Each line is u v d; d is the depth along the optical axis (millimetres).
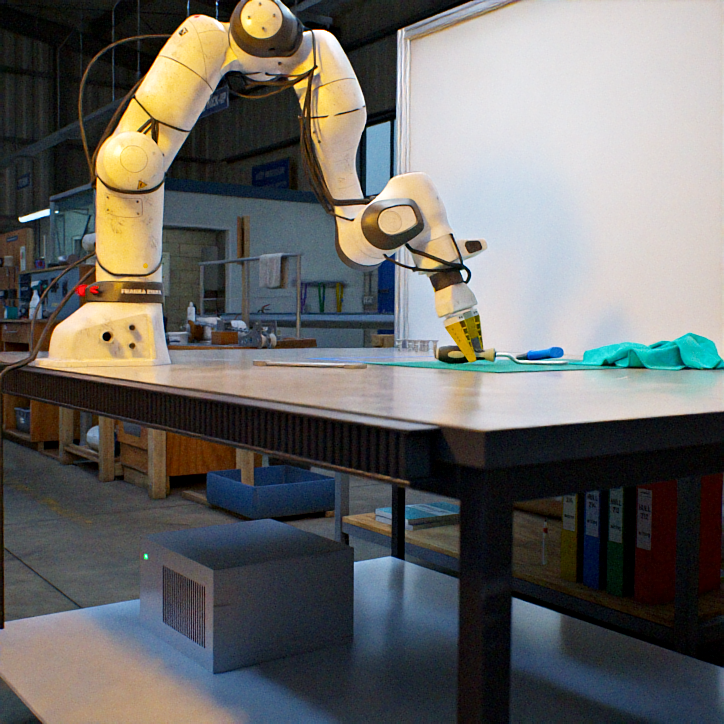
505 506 723
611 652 2053
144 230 1611
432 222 1694
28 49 14492
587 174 2288
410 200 1677
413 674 1915
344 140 1699
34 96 14597
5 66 14177
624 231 2202
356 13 12948
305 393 1023
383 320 6575
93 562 3670
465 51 2630
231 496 4505
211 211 11308
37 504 4804
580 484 771
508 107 2499
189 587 1986
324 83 1650
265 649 1976
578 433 752
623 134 2199
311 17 6307
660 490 2391
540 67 2405
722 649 2750
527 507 3532
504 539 724
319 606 2050
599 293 2265
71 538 4067
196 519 4477
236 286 11532
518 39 2465
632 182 2181
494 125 2543
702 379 1347
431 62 2748
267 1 1596
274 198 11752
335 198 1763
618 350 1688
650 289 2146
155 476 4961
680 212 2079
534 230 2432
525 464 721
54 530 4218
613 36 2218
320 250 12178
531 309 2445
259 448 904
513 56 2481
